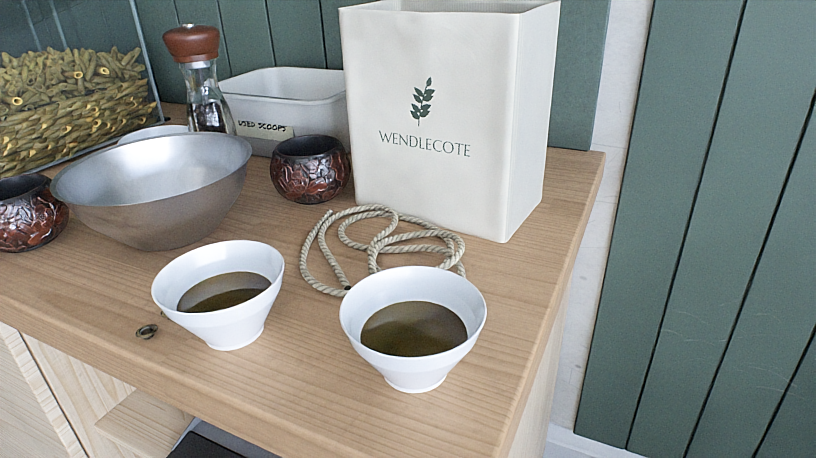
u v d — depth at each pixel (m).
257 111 0.643
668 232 0.684
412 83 0.447
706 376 0.758
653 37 0.587
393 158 0.492
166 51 0.909
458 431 0.290
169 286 0.358
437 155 0.464
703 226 0.660
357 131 0.503
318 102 0.595
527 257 0.447
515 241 0.471
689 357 0.756
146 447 0.660
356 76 0.475
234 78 0.723
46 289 0.432
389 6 0.520
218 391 0.324
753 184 0.610
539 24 0.412
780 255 0.632
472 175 0.453
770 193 0.606
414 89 0.450
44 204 0.478
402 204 0.514
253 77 0.755
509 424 0.295
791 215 0.606
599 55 0.598
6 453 0.872
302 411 0.307
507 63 0.391
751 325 0.690
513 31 0.377
